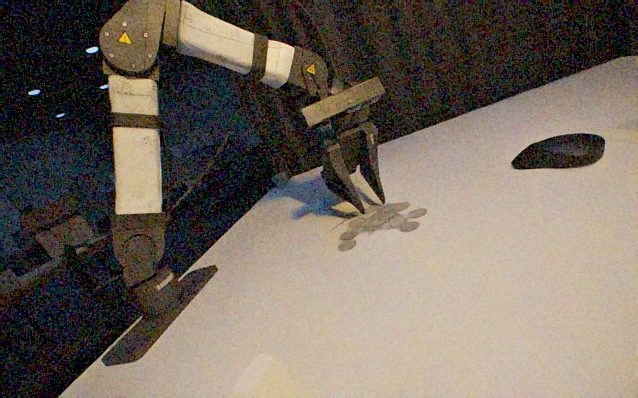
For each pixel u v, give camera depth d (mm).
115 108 407
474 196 422
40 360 1625
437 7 809
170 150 8989
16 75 13530
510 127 618
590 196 321
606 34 747
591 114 513
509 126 626
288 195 858
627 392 163
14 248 7123
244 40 462
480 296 261
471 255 313
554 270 254
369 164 492
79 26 15307
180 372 334
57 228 2539
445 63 849
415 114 923
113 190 6124
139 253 425
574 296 225
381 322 280
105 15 15505
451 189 471
